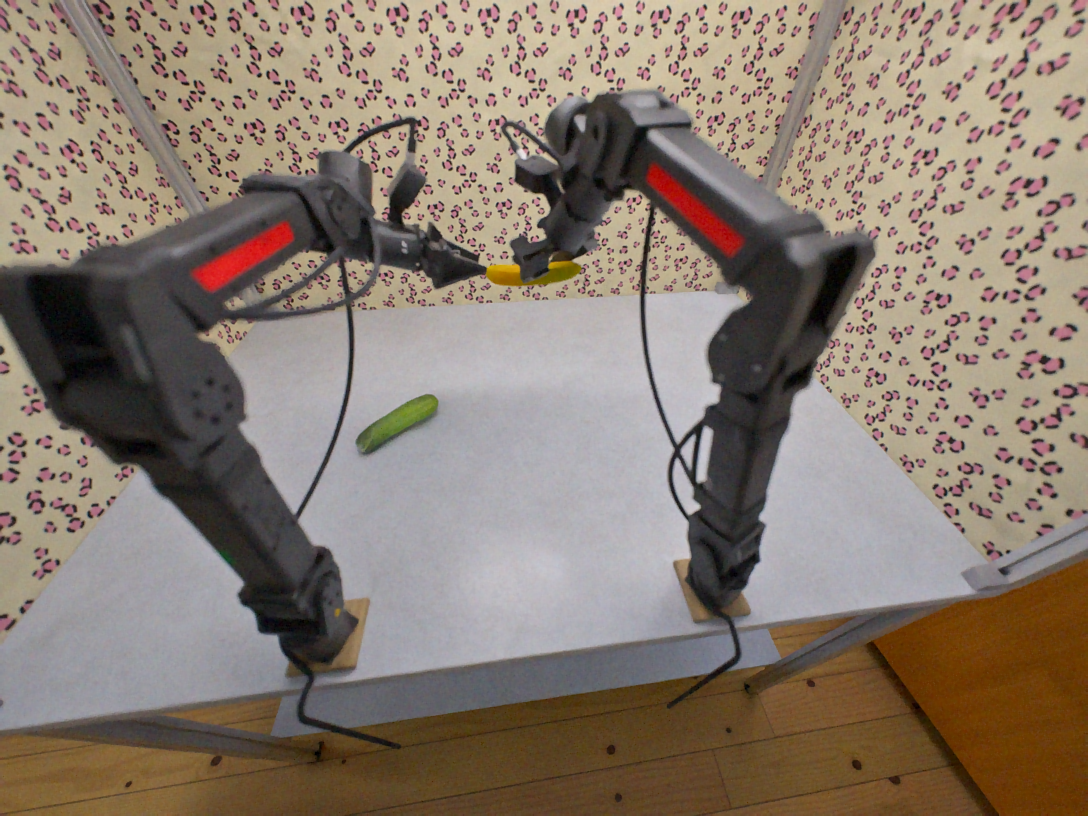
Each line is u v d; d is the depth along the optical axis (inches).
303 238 14.71
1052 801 33.34
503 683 39.79
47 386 9.39
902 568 21.97
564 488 25.72
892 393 27.20
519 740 43.35
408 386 33.01
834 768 41.80
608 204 17.26
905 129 24.92
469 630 19.62
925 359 24.83
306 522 23.87
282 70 28.00
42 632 19.47
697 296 44.41
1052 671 32.01
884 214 26.74
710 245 12.13
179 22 25.79
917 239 24.73
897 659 45.32
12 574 19.77
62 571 21.66
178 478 11.16
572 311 41.93
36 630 19.54
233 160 31.36
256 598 15.15
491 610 20.30
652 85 31.21
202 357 10.20
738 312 11.42
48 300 9.51
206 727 28.38
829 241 10.17
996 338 21.09
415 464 27.09
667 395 32.32
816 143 31.96
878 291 27.62
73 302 9.16
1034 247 19.28
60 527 21.96
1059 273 18.48
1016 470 20.69
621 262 41.64
